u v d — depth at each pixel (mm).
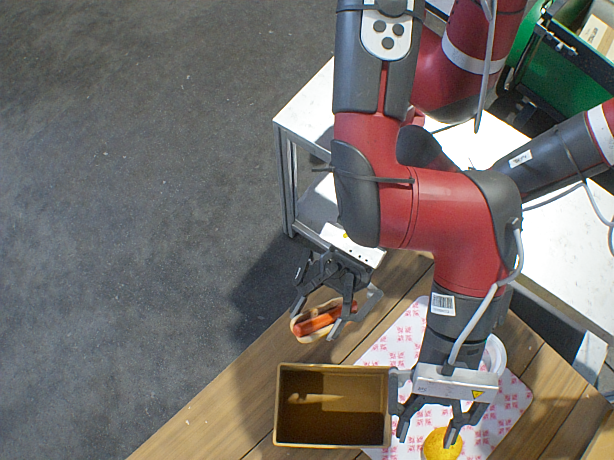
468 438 771
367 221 448
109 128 2020
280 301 1689
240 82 2113
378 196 438
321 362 843
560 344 1348
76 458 1429
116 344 1617
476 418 529
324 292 899
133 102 2080
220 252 1768
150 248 1776
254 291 1705
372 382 819
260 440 783
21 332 1624
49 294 1694
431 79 739
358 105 431
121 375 1569
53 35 2327
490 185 453
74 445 1450
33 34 2347
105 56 2223
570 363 1320
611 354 1561
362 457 767
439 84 730
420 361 527
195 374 1577
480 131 1139
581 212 1042
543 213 1041
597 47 1471
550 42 1300
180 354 1606
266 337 863
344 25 438
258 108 2047
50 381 1548
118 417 1503
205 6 2360
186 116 2036
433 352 506
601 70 1210
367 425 786
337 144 453
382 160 438
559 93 1421
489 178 459
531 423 778
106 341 1621
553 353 835
